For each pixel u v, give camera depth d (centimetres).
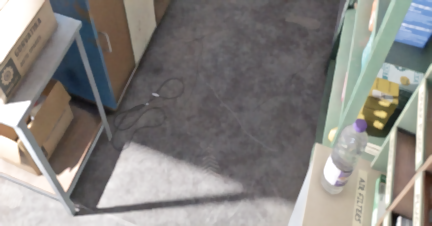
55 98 187.3
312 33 266.0
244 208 205.3
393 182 103.4
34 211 202.6
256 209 205.2
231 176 214.0
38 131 180.2
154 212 203.4
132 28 219.3
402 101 135.4
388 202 101.5
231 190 210.1
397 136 112.1
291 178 214.1
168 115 232.3
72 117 208.6
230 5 277.6
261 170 216.1
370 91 125.1
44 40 155.8
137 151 220.4
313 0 281.5
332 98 182.9
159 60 252.4
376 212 118.3
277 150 222.2
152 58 253.1
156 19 250.3
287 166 217.5
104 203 205.3
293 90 242.7
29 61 149.9
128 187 209.9
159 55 254.4
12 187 208.7
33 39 149.2
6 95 142.0
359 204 123.4
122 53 217.1
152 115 232.1
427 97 95.6
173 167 216.0
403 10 93.7
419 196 82.1
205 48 257.9
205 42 260.4
